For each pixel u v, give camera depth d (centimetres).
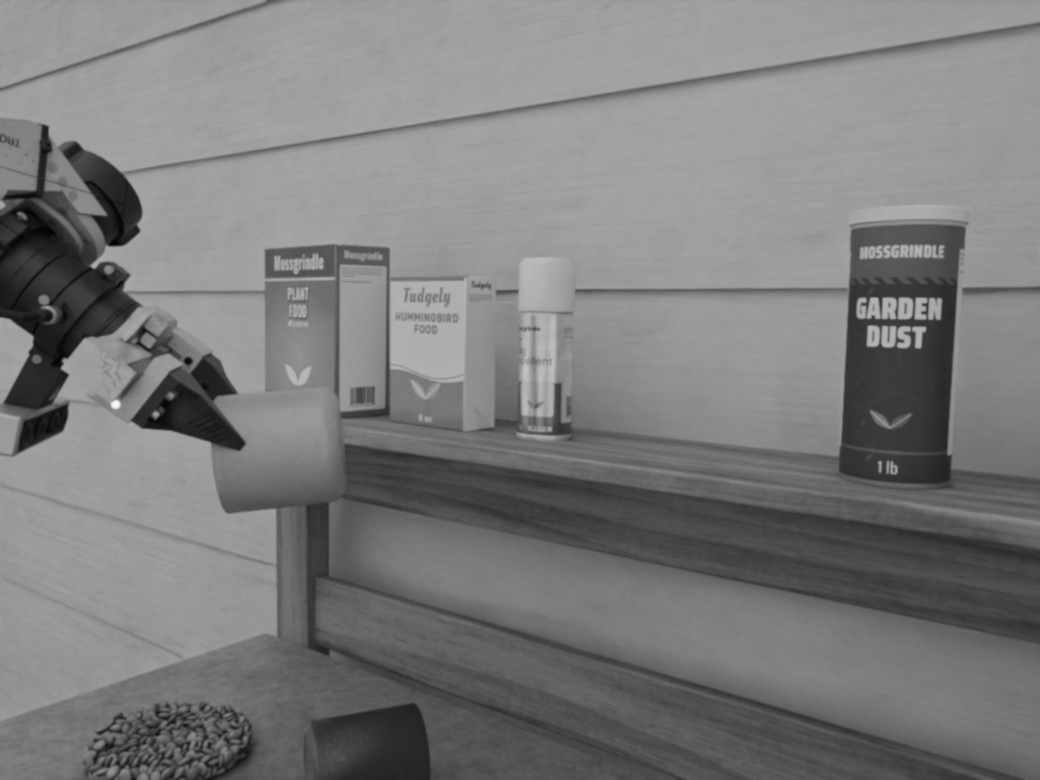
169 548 146.5
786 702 82.1
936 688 74.2
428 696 99.0
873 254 59.6
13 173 51.8
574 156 93.2
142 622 152.3
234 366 131.9
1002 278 69.1
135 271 146.8
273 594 129.9
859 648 77.9
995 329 70.2
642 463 68.1
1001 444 70.1
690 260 85.3
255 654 110.2
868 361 60.2
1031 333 68.6
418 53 105.5
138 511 150.9
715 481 62.8
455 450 77.8
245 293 129.8
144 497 149.6
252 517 131.3
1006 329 69.7
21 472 177.6
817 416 78.9
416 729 75.5
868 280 60.0
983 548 65.2
